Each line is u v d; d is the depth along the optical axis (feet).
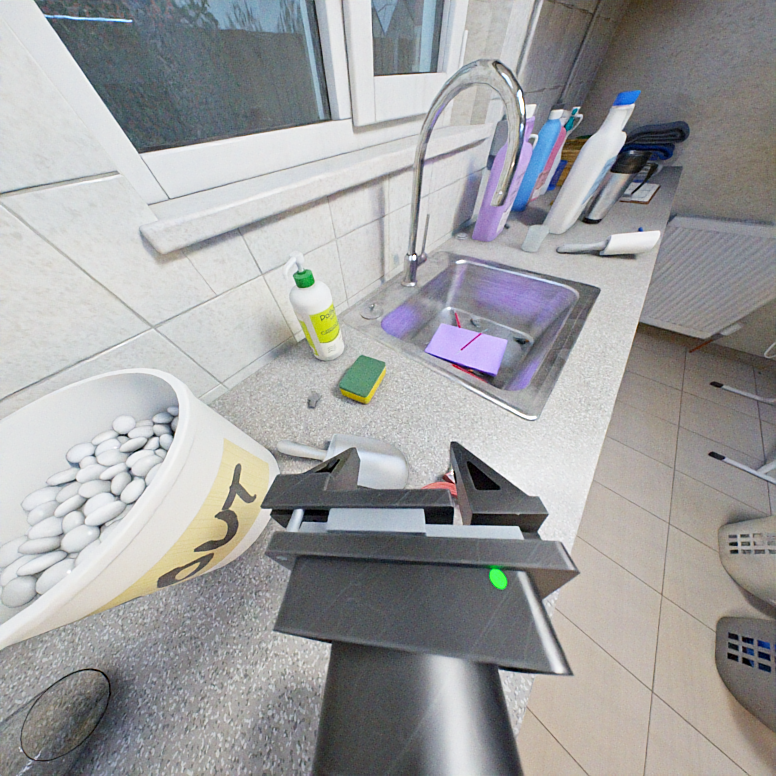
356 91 1.413
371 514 0.263
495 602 0.182
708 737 2.091
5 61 0.543
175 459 0.478
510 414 1.163
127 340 0.990
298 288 1.129
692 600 2.630
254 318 1.383
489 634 0.168
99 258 0.808
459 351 2.111
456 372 1.358
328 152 1.533
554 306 1.958
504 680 0.645
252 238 1.143
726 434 3.745
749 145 3.193
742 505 3.139
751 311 3.928
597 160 1.957
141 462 0.641
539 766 2.074
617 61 3.425
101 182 0.729
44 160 0.641
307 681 0.674
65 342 0.852
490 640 0.166
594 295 1.703
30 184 0.644
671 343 5.057
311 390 1.378
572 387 1.231
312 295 1.120
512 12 1.642
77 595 0.386
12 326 0.746
